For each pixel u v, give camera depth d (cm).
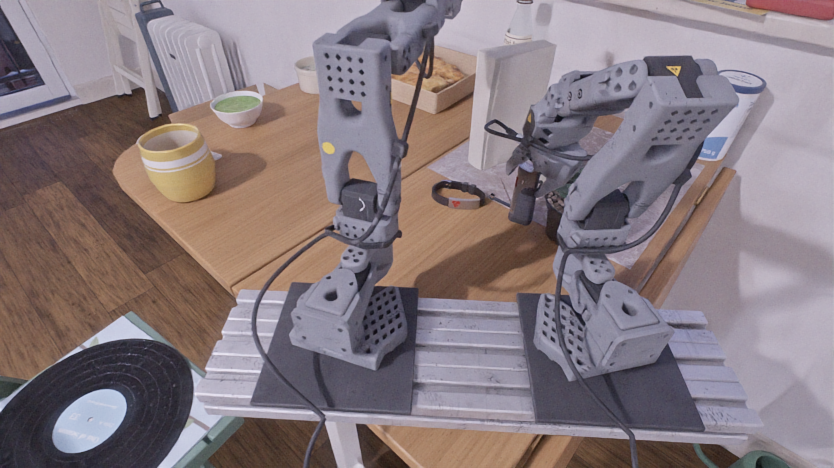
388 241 39.0
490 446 38.5
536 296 45.2
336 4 126.3
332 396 36.9
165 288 147.6
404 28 33.0
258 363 39.9
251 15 158.9
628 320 34.2
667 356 40.1
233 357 40.3
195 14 187.5
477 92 63.6
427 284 52.4
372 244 38.1
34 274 151.8
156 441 65.2
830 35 59.6
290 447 109.7
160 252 160.3
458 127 80.8
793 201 75.2
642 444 110.9
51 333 134.0
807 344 85.6
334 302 35.3
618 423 33.4
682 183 32.8
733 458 108.6
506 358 40.5
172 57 169.5
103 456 63.6
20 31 217.9
